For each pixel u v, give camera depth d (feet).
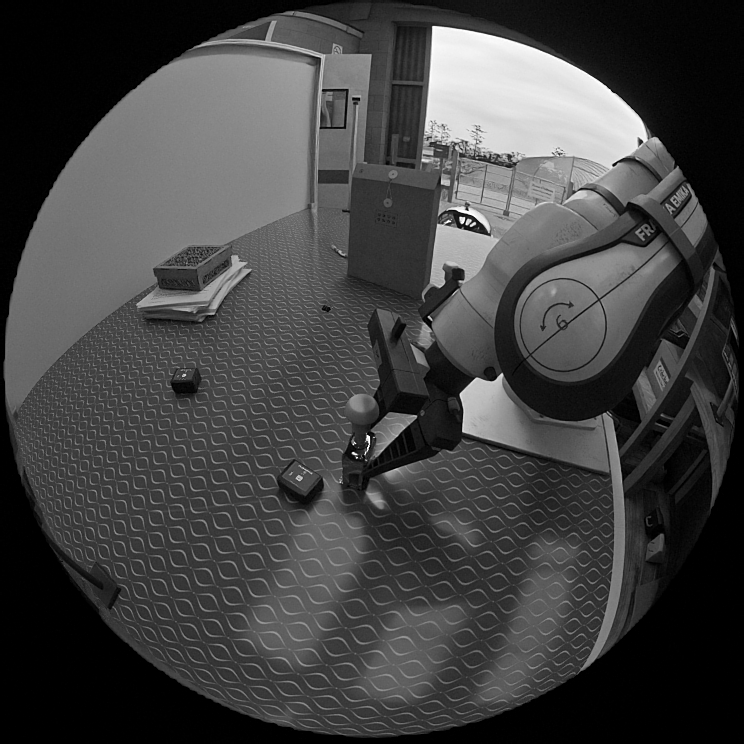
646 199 0.366
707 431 1.772
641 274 0.392
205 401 1.745
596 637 0.723
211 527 1.186
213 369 1.959
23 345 1.368
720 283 1.634
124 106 1.277
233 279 2.850
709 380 2.608
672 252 0.346
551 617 0.902
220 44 1.669
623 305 0.409
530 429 1.697
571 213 0.688
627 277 0.406
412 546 1.216
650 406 3.117
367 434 1.385
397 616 0.976
